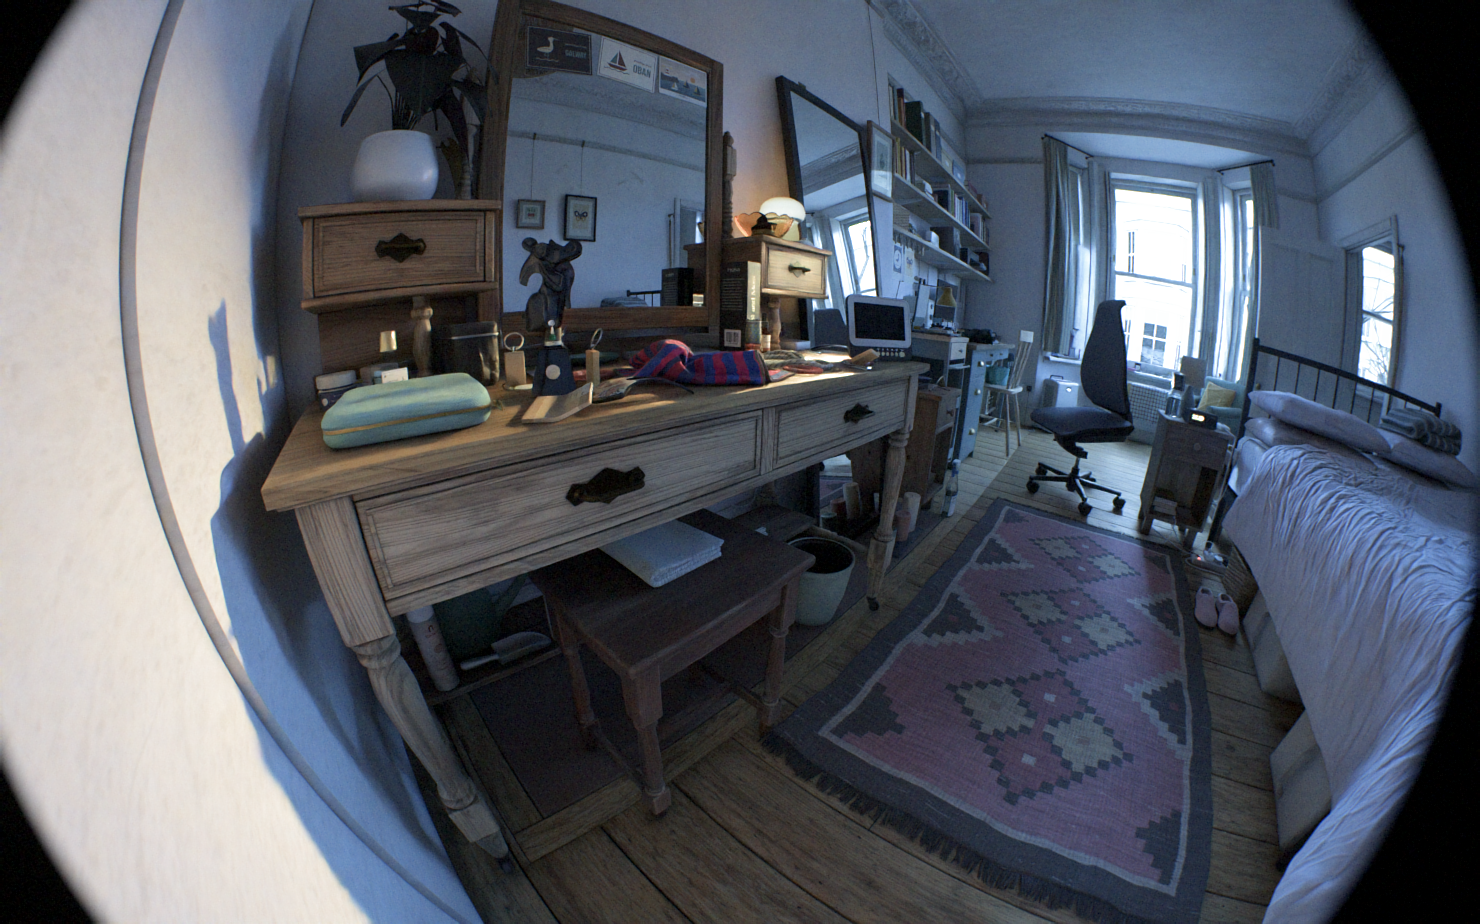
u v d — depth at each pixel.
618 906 0.462
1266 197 1.357
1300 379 1.326
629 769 0.667
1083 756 0.620
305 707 0.268
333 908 0.121
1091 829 0.450
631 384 0.495
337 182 0.525
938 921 0.393
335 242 0.420
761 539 0.775
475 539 0.397
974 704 0.845
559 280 0.510
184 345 0.175
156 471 0.131
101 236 0.066
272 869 0.094
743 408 0.624
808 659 1.068
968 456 2.682
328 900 0.123
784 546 0.751
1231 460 1.188
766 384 0.635
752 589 0.631
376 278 0.476
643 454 0.522
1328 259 0.913
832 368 0.796
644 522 0.544
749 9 1.006
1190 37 0.897
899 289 2.689
